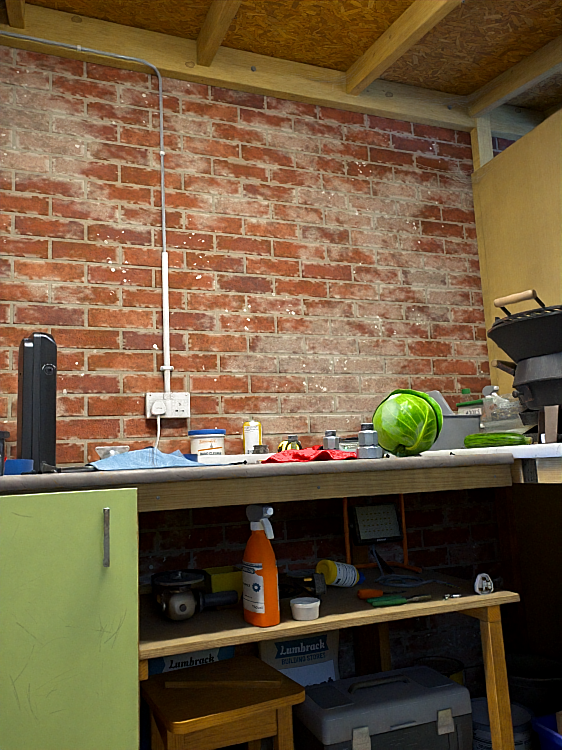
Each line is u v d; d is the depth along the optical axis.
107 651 1.108
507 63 2.362
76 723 1.073
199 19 2.092
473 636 2.292
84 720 1.078
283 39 2.208
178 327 2.077
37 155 2.001
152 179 2.128
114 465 1.260
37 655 1.068
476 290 2.562
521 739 1.668
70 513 1.122
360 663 2.075
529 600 2.297
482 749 1.685
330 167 2.398
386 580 1.674
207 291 2.138
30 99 2.022
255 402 2.133
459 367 2.466
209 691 1.332
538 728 1.570
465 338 2.499
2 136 1.972
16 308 1.903
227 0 1.814
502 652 1.438
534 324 1.500
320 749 1.334
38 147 2.007
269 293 2.219
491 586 1.499
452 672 1.983
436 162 2.589
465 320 2.514
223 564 2.005
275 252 2.253
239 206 2.230
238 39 2.214
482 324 2.545
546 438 1.508
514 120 2.720
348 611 1.376
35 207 1.972
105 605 1.119
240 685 1.343
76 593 1.105
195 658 1.785
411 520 2.279
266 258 2.239
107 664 1.105
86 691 1.086
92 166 2.061
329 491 1.332
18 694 1.049
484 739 1.683
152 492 1.198
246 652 1.987
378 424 1.569
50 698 1.065
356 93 2.412
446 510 2.339
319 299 2.291
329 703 1.394
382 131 2.518
